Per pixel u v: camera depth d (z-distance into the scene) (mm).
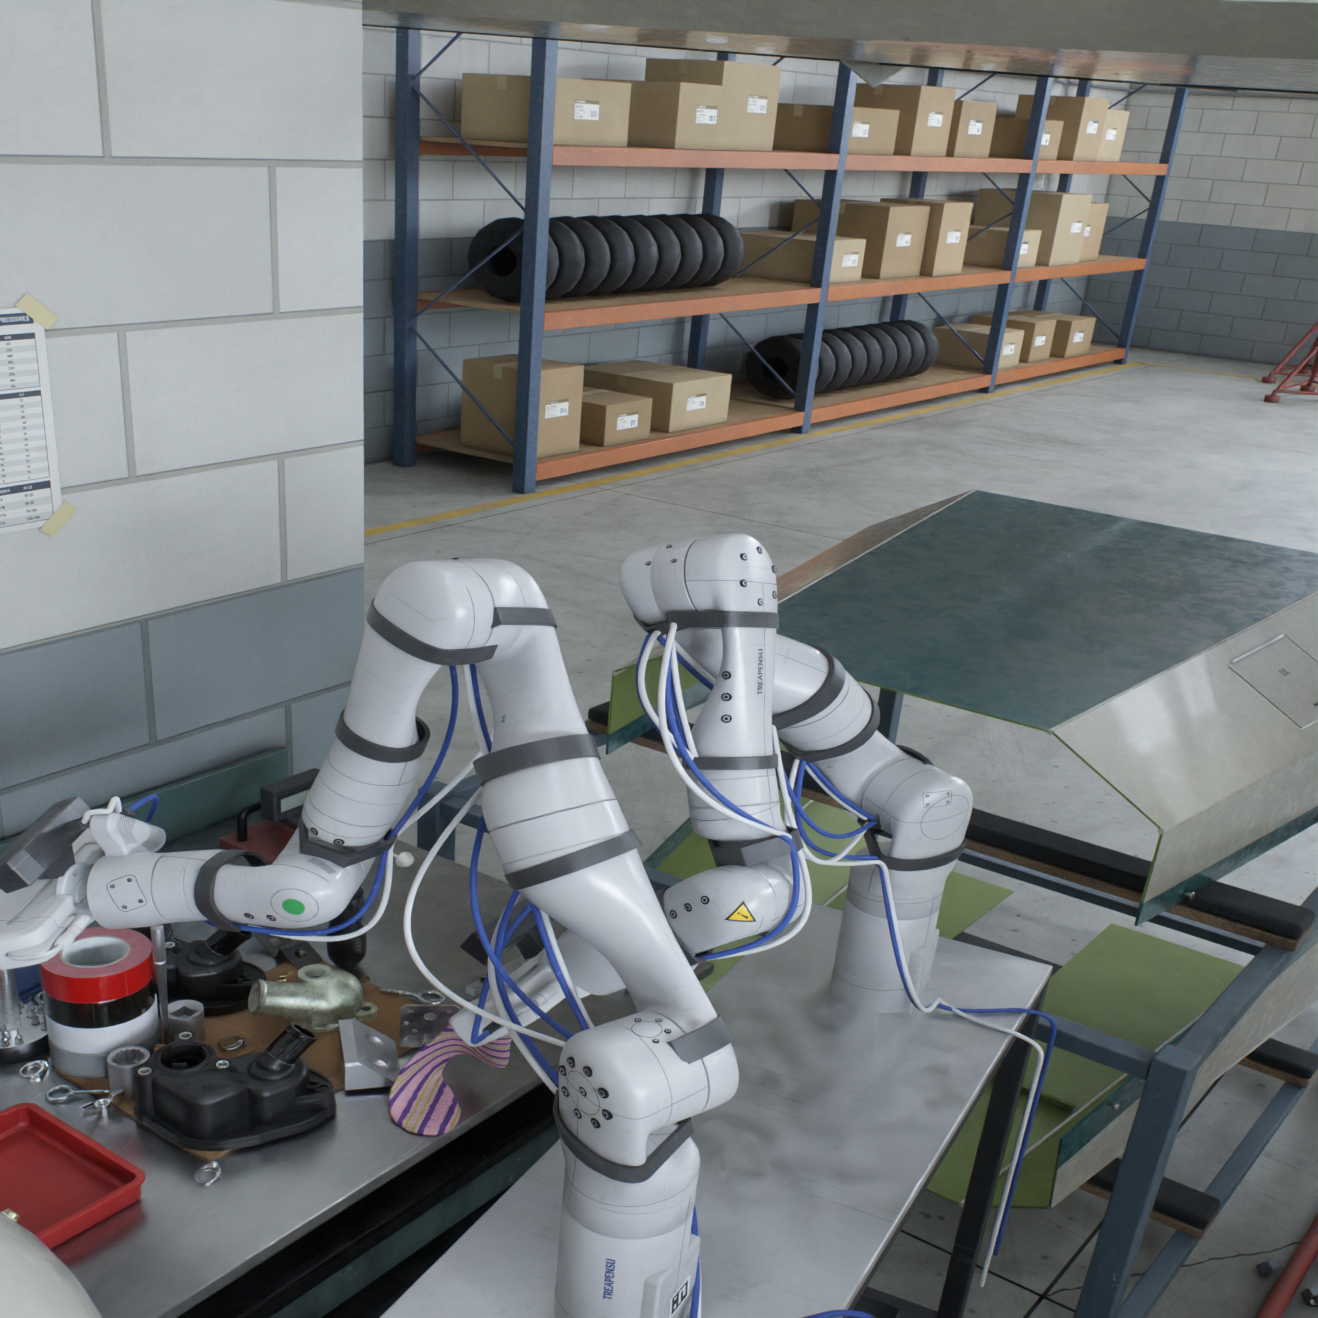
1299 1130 2684
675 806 3805
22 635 1676
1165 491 7553
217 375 1753
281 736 2040
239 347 1763
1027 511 2779
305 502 1925
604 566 5780
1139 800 1868
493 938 1203
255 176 1698
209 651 1890
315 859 1222
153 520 1756
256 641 1945
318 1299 1361
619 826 1090
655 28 1674
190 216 1652
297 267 1786
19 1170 1322
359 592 2057
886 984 1584
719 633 1318
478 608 1086
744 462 7667
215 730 1944
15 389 1564
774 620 1244
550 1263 1228
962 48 1554
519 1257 1233
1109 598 2350
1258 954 1943
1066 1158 2065
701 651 1305
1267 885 3570
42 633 1694
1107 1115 2106
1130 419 9455
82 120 1519
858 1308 1851
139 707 1837
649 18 1645
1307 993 2563
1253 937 1976
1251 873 3625
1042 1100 2479
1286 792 2096
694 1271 1164
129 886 1243
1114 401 10075
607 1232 1086
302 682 2034
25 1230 863
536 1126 1497
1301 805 2162
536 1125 1497
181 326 1692
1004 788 4018
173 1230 1267
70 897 1253
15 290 1528
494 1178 1527
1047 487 7495
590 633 5030
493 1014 1263
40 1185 1305
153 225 1621
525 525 6285
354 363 1906
